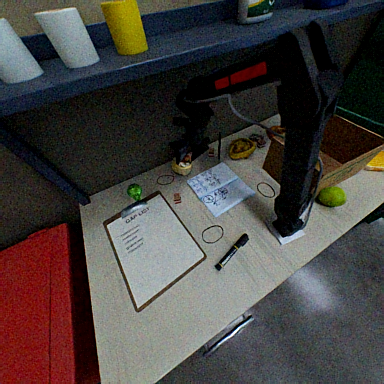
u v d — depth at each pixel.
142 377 0.335
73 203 0.635
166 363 0.344
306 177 0.318
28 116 0.401
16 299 0.456
